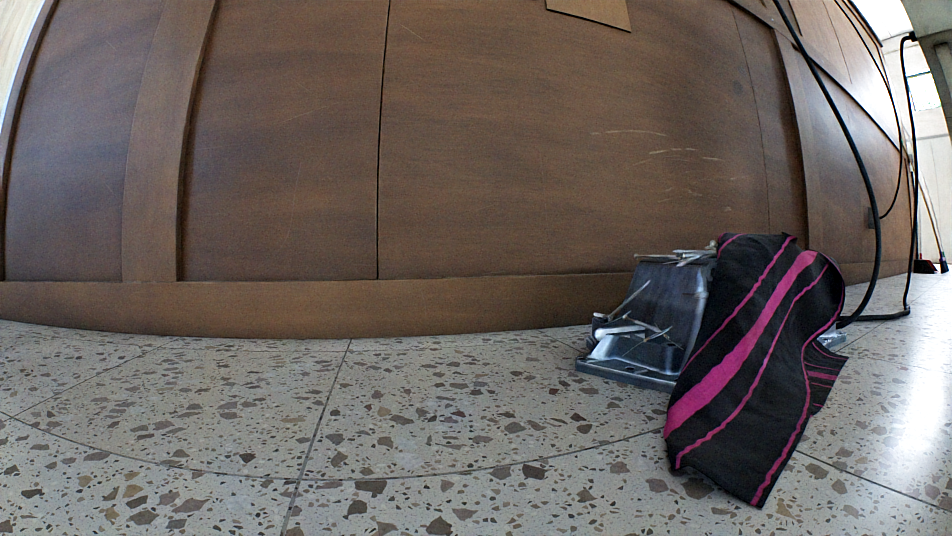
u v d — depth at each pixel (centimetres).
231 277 50.2
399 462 20.4
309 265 53.4
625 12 66.1
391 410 28.4
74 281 40.6
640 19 67.8
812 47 90.7
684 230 70.9
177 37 43.1
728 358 25.5
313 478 17.6
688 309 33.4
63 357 25.8
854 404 18.3
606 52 65.4
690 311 33.0
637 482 17.1
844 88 99.8
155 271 44.9
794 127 84.8
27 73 29.6
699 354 27.0
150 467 14.1
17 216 33.8
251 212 50.8
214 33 46.6
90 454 12.4
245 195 50.4
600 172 65.2
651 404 27.6
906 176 145.5
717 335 27.0
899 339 28.7
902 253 134.8
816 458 14.1
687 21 71.9
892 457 10.1
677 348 31.0
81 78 37.8
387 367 40.1
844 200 96.6
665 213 69.4
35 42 28.3
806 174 83.9
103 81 40.0
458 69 58.1
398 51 55.5
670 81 69.8
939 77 29.5
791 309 32.3
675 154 70.0
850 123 102.3
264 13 48.9
